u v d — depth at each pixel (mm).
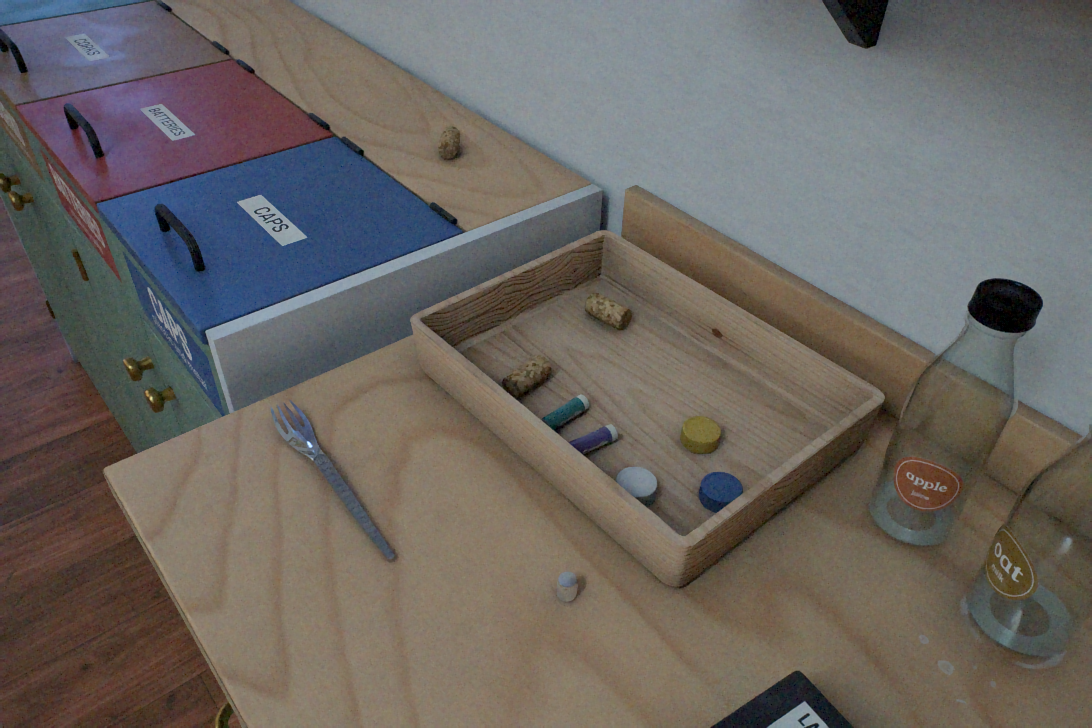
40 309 2357
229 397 813
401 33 1239
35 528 1798
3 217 2705
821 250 801
